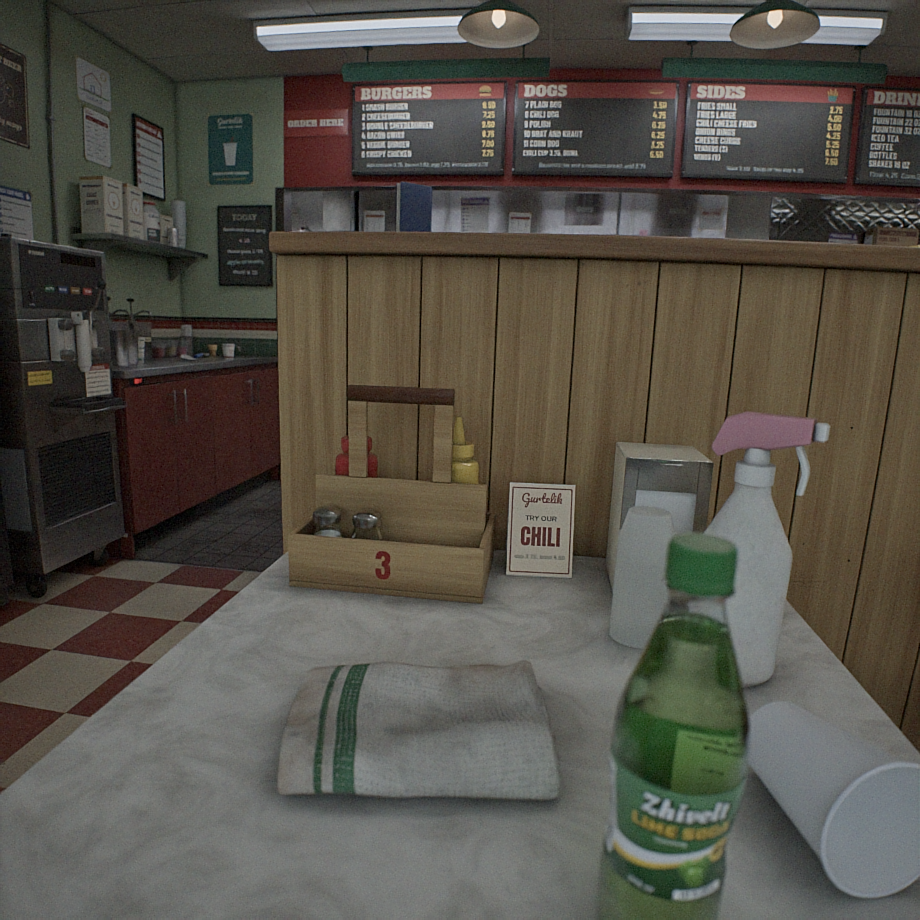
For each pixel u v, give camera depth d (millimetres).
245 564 2887
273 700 553
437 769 432
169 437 3086
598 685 596
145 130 3767
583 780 464
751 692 587
